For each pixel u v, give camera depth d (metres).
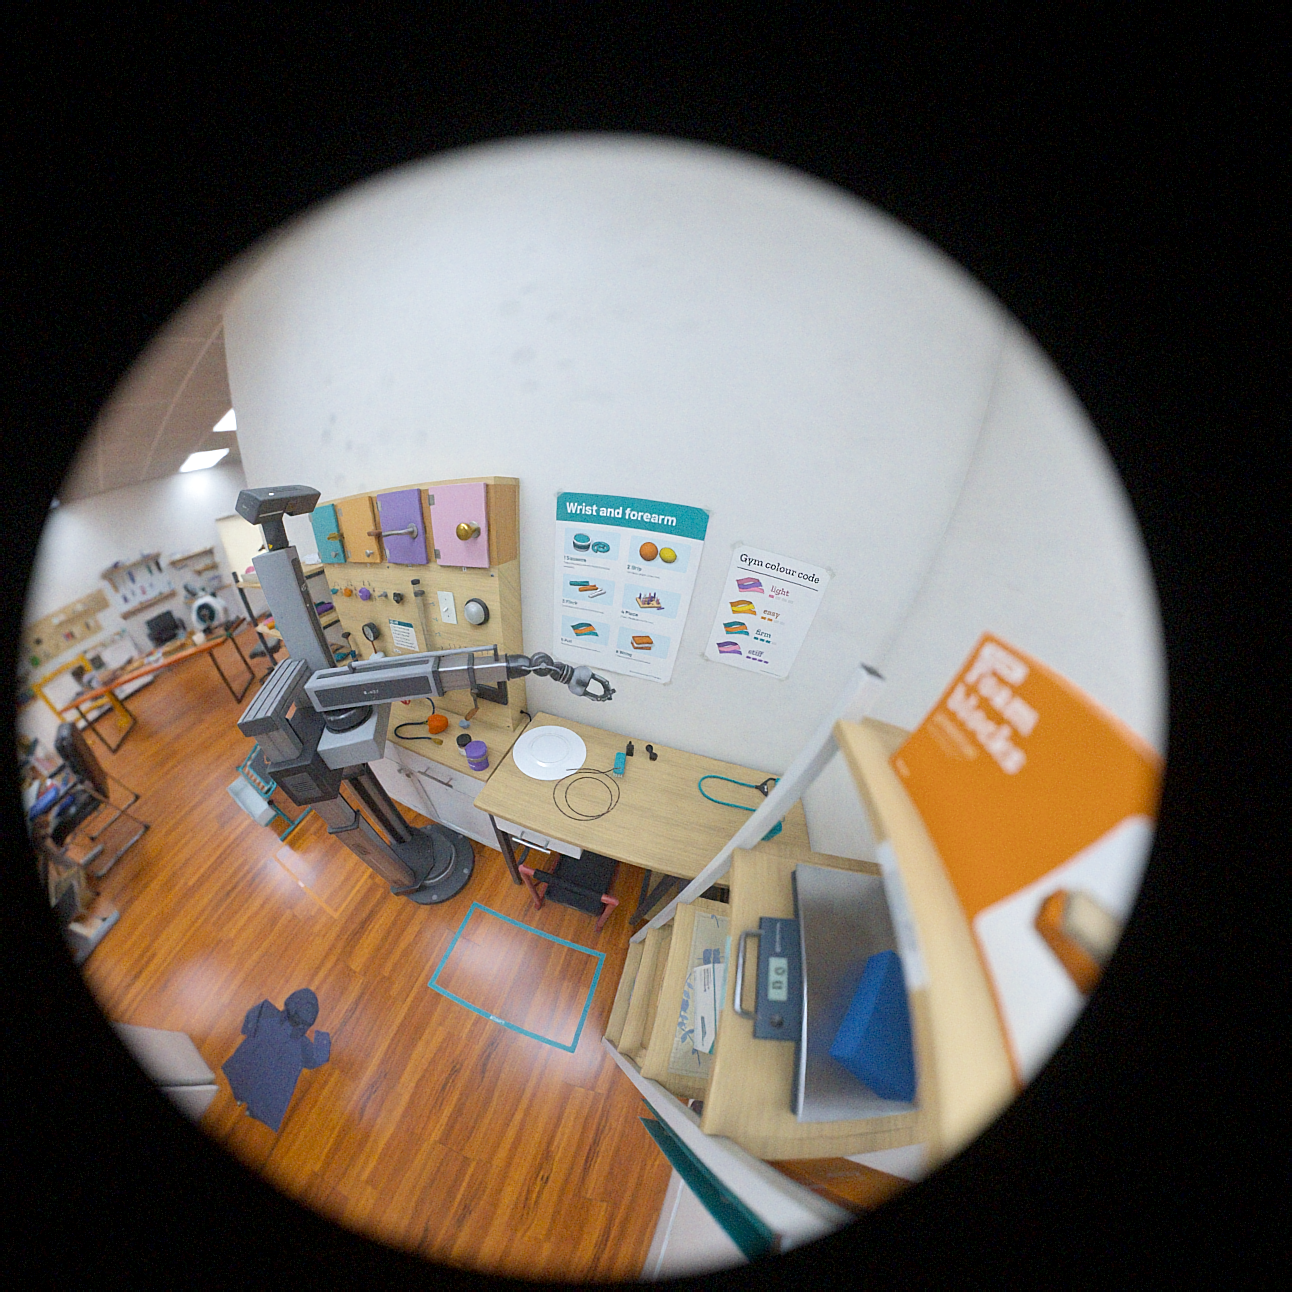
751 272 0.270
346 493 0.896
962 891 0.119
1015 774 0.103
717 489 0.621
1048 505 0.171
